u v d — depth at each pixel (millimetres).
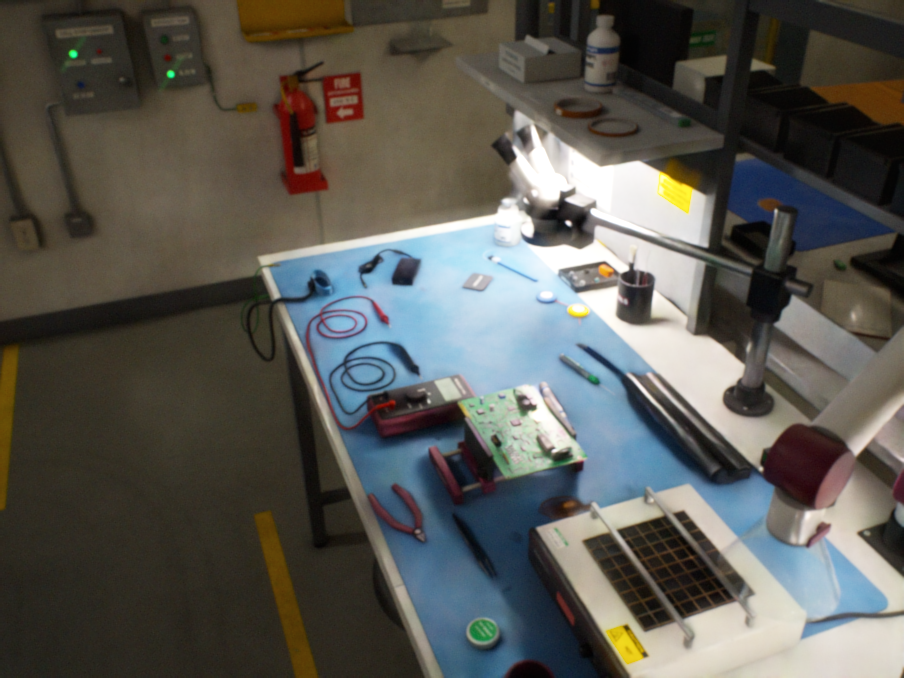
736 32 1395
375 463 1382
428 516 1280
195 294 3558
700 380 1563
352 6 3212
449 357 1634
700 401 1510
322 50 3259
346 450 1413
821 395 1521
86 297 3412
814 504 823
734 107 1450
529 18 1970
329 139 3440
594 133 1490
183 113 3195
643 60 1944
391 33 3319
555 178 1625
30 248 3192
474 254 1991
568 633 1101
